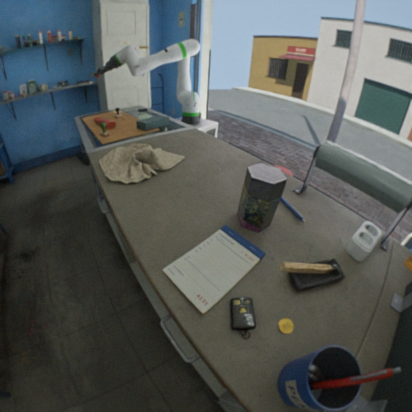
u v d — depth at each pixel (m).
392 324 0.193
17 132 2.055
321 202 0.496
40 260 1.202
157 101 3.220
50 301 0.958
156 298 0.998
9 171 2.039
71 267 1.205
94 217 1.665
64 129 2.495
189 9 1.959
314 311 0.249
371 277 0.283
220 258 0.336
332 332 0.213
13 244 1.270
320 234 0.394
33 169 2.364
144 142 0.803
